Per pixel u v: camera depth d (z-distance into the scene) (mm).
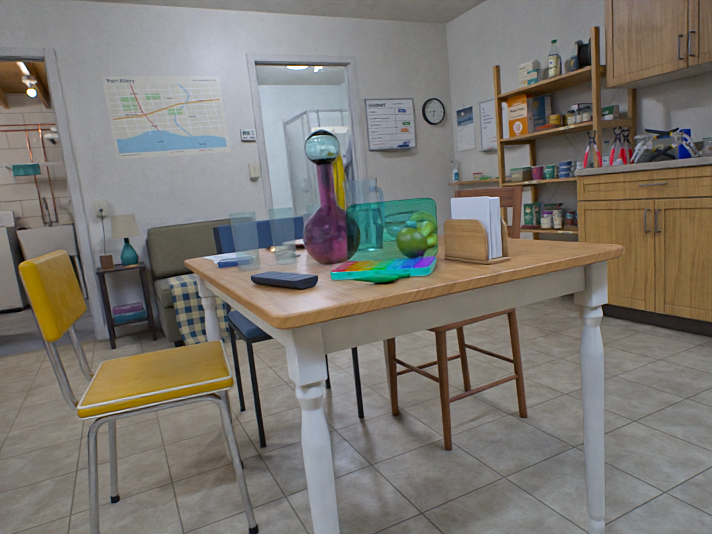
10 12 3327
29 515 1588
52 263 1286
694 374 2128
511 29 4093
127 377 1363
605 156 3369
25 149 5849
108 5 3570
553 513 1351
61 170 6028
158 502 1588
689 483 1419
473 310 967
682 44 2635
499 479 1528
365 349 2908
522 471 1557
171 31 3766
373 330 873
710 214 2389
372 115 4555
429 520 1374
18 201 5869
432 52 4780
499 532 1300
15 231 5681
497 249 1030
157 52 3739
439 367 1684
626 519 1300
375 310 820
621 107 3347
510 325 1831
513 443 1725
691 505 1328
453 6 4358
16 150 5812
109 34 3590
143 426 2165
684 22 2610
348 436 1892
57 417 2360
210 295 1695
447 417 1702
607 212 2884
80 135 3574
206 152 3962
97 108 3603
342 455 1760
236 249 2158
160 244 3570
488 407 2015
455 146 4976
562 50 3689
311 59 4251
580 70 3138
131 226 3554
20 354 3580
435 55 4798
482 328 3086
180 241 3621
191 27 3825
